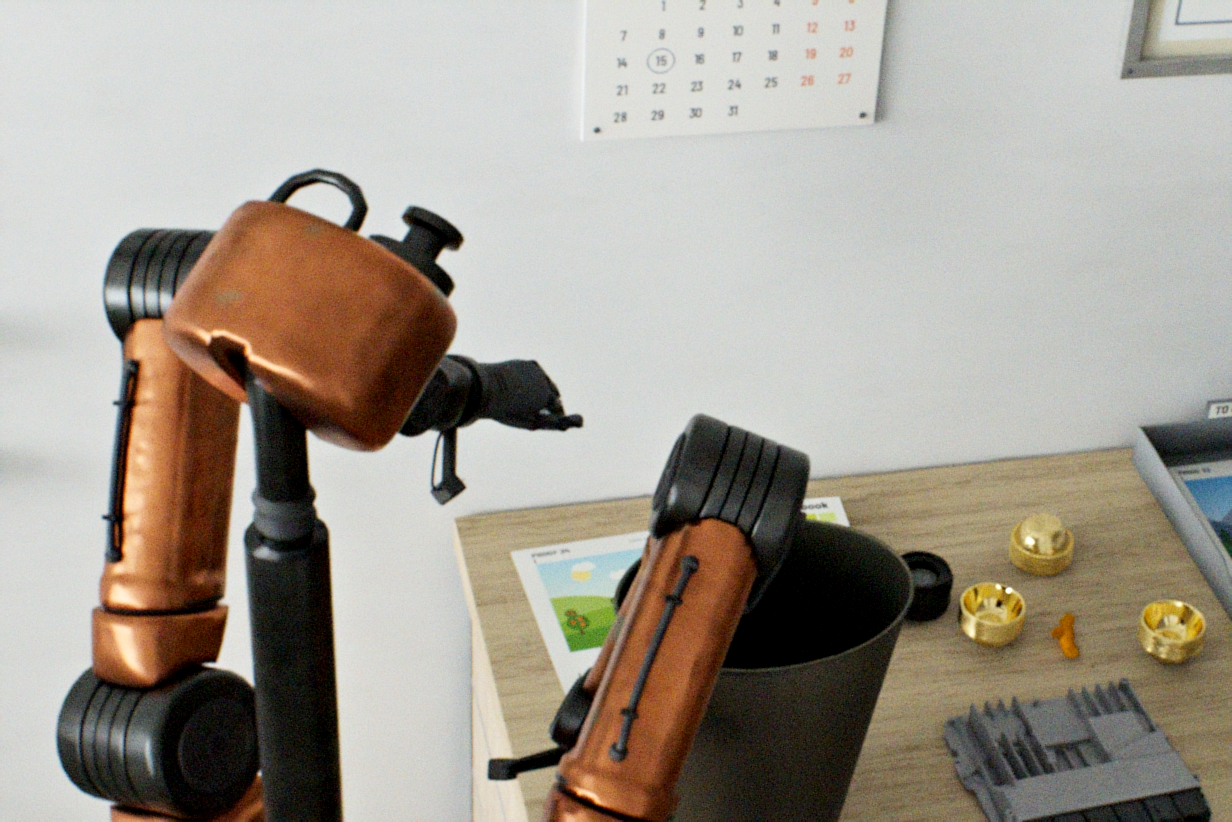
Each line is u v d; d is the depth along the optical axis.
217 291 1.404
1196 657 2.606
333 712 1.593
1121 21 2.540
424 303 1.420
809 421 2.740
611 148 2.450
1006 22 2.499
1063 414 2.847
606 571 2.614
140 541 1.736
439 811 2.935
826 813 2.250
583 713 1.892
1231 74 2.623
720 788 2.174
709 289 2.590
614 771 1.637
